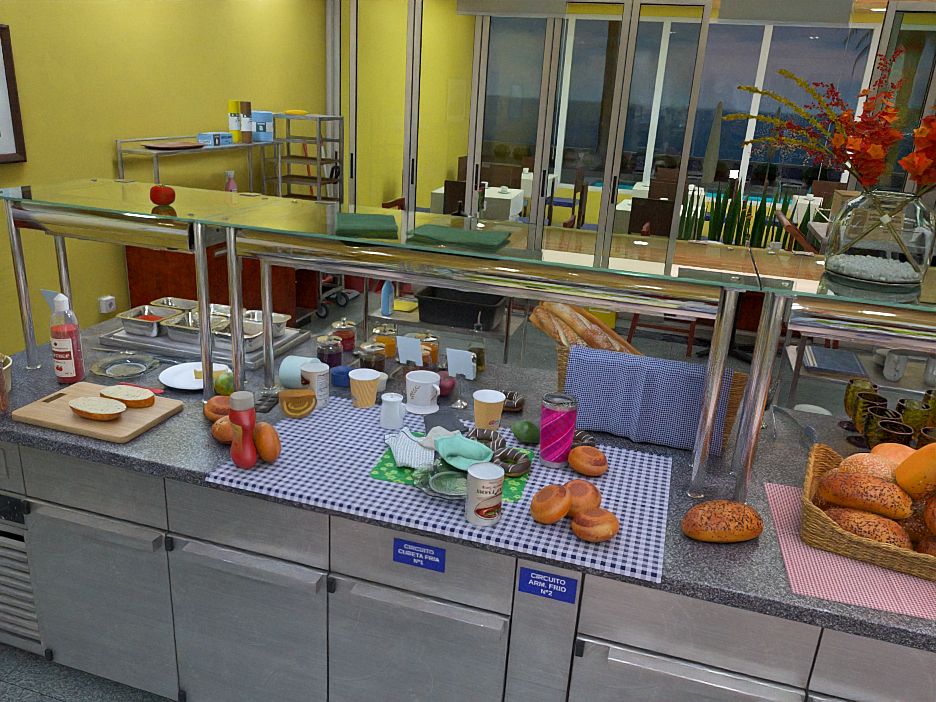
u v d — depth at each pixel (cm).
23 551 210.3
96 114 407.6
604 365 200.7
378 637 179.5
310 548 178.9
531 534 159.2
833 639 146.4
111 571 200.3
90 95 401.7
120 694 222.5
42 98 372.9
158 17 441.8
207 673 201.3
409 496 171.1
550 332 209.8
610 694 164.5
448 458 183.6
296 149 616.6
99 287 428.9
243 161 546.9
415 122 636.2
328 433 199.4
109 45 409.1
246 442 175.3
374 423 206.9
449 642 173.5
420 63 621.0
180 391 220.3
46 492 200.2
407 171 651.4
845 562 156.0
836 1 519.1
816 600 143.5
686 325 624.2
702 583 146.7
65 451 187.5
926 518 154.5
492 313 392.5
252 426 173.8
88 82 399.1
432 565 169.5
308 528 177.2
